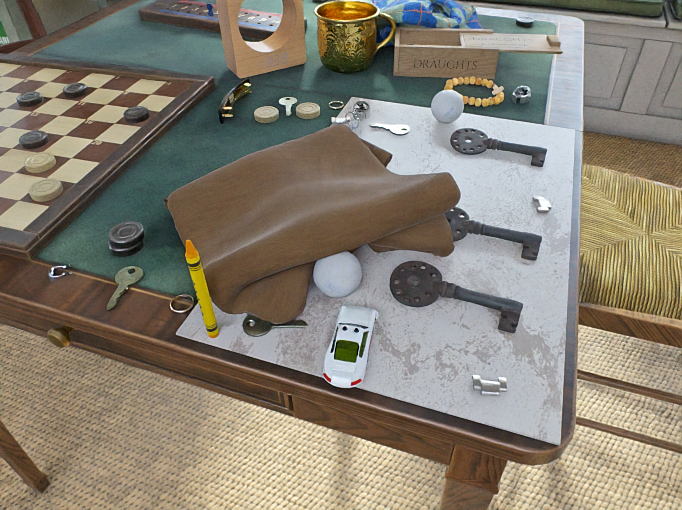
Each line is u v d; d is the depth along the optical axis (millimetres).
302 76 744
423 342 387
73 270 453
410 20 748
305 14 945
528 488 1027
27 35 1585
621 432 954
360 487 1033
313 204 432
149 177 558
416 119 640
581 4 1782
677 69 1823
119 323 408
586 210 941
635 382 1203
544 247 463
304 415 459
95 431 1129
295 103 677
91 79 721
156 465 1071
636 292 794
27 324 529
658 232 905
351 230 402
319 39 729
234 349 384
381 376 365
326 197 442
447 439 347
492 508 1000
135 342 406
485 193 524
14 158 570
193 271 345
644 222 925
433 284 420
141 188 543
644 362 1244
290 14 741
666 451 1078
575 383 363
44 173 547
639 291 794
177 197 486
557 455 335
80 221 503
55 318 427
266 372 373
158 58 801
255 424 1138
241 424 1138
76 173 546
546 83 719
